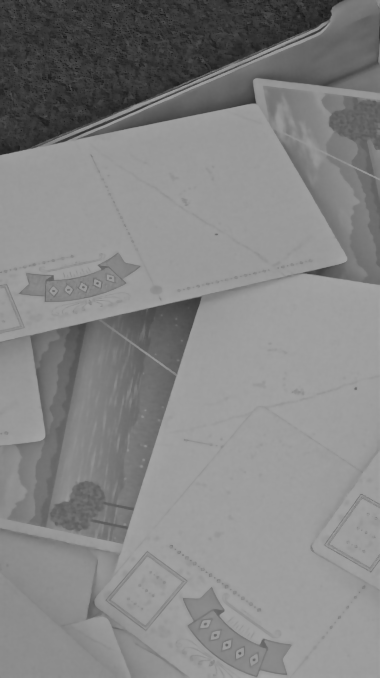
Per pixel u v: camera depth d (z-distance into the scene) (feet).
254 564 2.092
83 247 2.262
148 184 2.338
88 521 2.154
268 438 2.159
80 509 2.160
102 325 2.300
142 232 2.283
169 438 2.187
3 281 2.221
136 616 2.093
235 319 2.241
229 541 2.111
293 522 2.105
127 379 2.264
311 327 2.215
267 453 2.151
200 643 2.062
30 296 2.207
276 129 2.427
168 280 2.232
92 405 2.237
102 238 2.274
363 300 2.217
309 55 2.508
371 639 2.023
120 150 2.377
